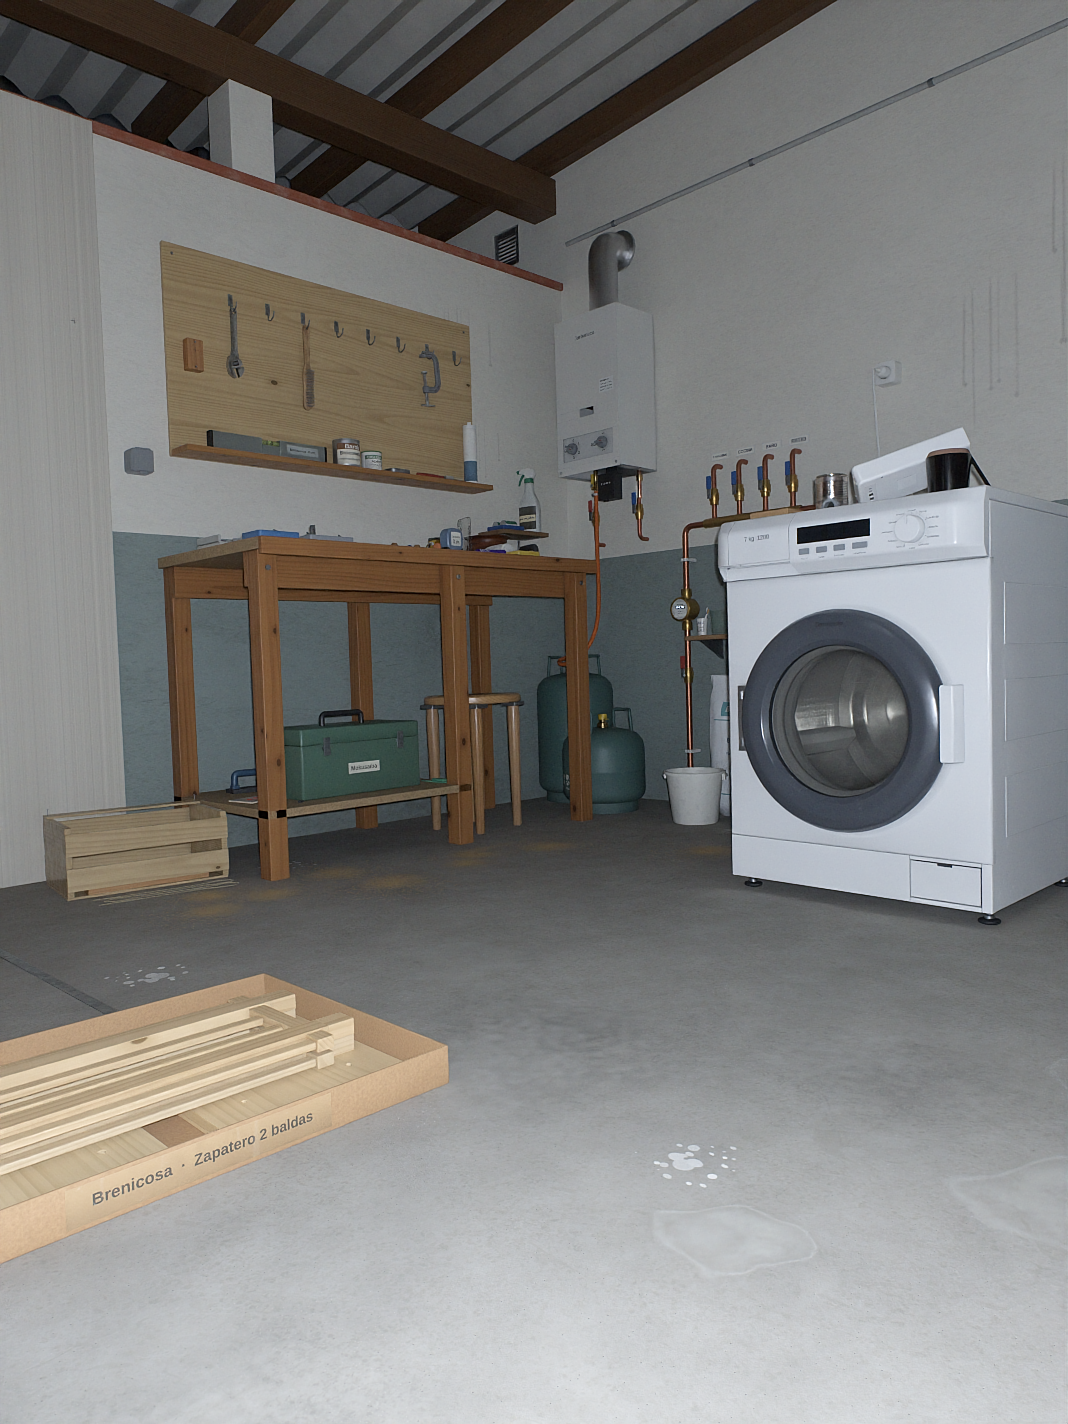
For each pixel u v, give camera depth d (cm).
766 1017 150.3
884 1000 156.1
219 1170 107.8
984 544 188.2
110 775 279.1
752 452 348.8
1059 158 274.7
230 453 296.1
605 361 366.0
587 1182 104.2
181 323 295.9
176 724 292.7
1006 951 179.5
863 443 319.8
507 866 268.4
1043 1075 126.9
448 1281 88.2
